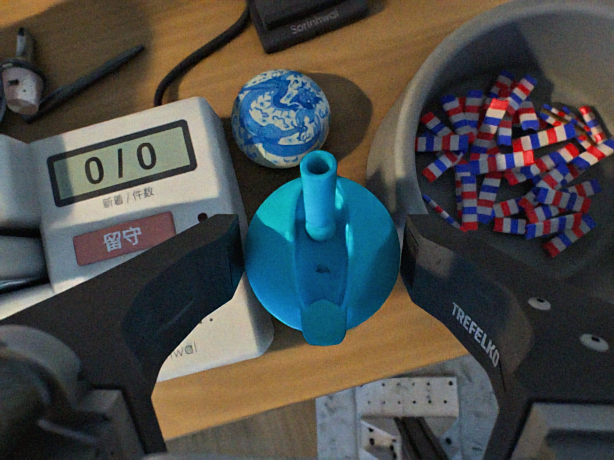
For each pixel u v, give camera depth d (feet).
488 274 0.263
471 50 0.595
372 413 2.082
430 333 0.745
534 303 0.224
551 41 0.620
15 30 0.855
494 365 0.257
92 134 0.666
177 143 0.654
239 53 0.818
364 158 0.782
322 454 2.112
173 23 0.833
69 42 0.845
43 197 0.662
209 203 0.643
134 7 0.842
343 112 0.793
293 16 0.766
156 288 0.272
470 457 2.063
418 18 0.800
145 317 0.259
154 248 0.317
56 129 0.829
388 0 0.807
